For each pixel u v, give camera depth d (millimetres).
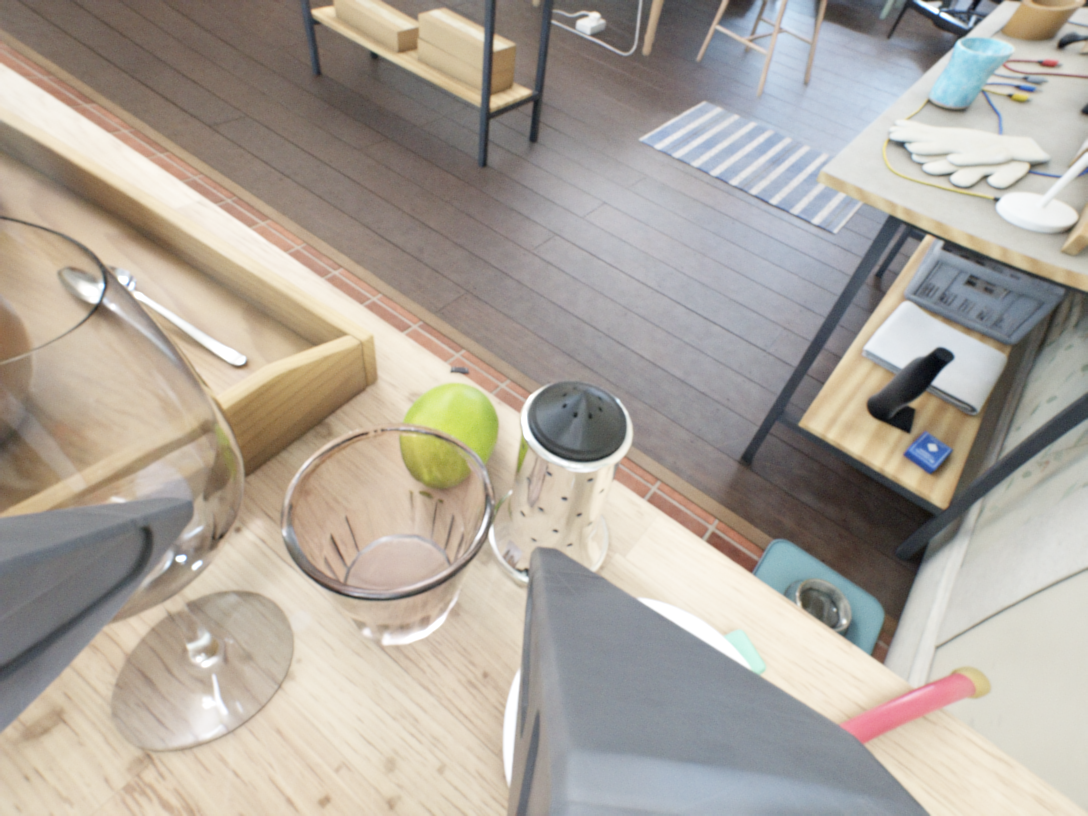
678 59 3387
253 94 2481
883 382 1587
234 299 463
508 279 1982
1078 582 948
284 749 294
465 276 1960
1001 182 1123
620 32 3520
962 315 1777
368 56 2857
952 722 349
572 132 2682
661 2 3173
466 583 357
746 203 2504
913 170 1137
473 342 1772
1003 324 1802
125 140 2146
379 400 433
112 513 85
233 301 462
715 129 2887
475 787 294
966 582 1242
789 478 1620
